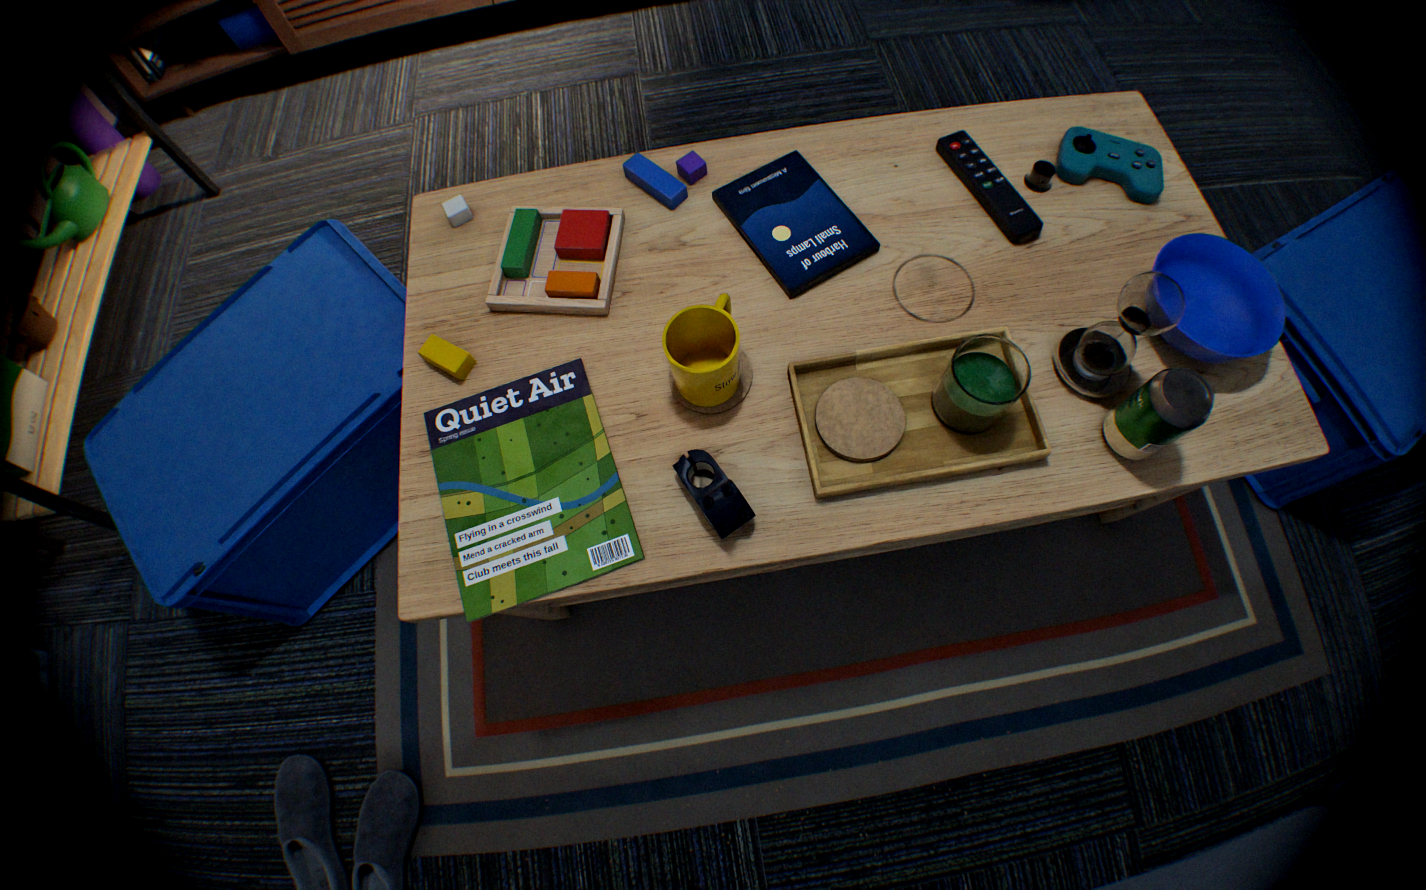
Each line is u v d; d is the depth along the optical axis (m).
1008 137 0.866
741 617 1.094
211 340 0.990
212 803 1.011
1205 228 0.796
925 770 0.989
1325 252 0.938
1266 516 1.098
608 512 0.695
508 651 1.093
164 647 1.120
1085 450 0.696
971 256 0.796
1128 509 1.021
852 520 0.682
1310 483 1.001
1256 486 1.106
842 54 1.582
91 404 1.337
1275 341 0.657
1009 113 0.883
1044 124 0.873
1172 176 0.830
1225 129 1.446
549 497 0.705
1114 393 0.702
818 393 0.732
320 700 1.076
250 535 0.889
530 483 0.712
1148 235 0.796
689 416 0.737
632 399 0.749
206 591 0.891
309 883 0.942
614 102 1.559
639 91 1.569
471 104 1.592
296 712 1.069
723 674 1.061
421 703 1.067
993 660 1.044
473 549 0.688
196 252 1.479
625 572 0.675
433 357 0.757
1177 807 0.937
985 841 0.945
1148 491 0.674
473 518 0.701
